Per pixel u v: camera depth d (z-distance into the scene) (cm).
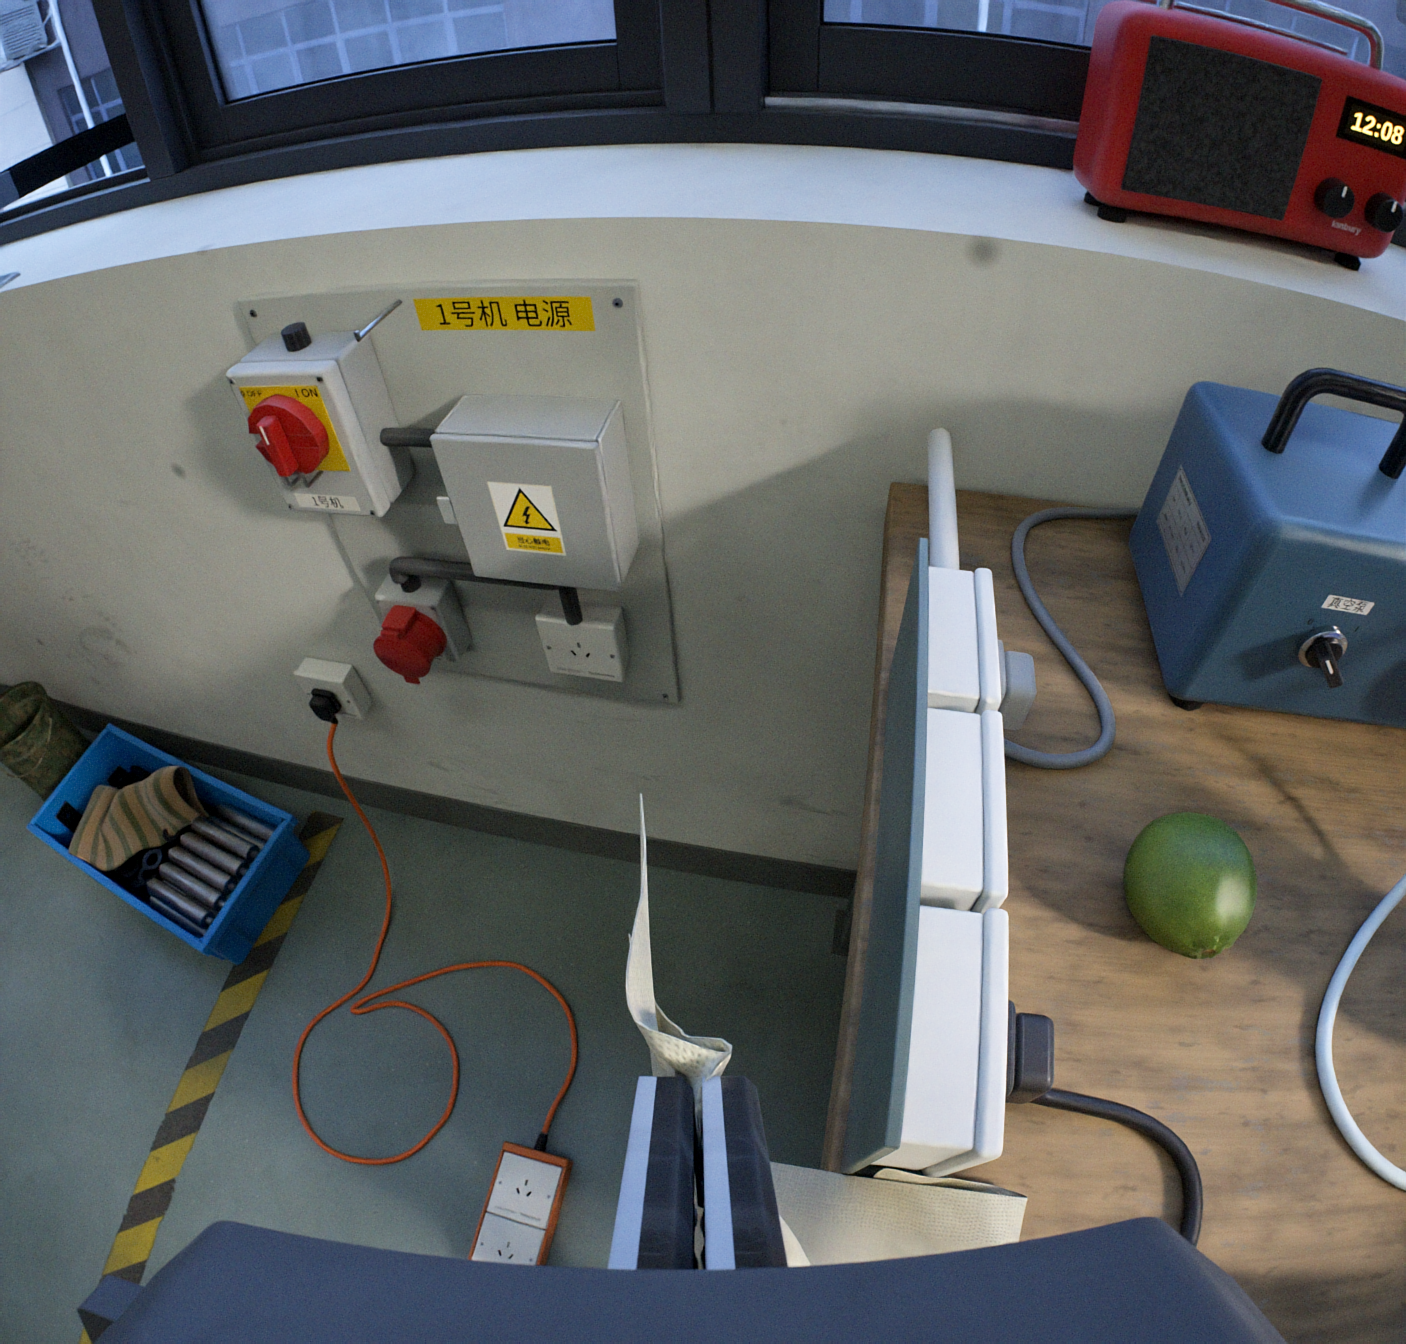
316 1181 91.3
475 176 60.4
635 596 75.5
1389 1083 26.1
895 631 47.5
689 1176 8.9
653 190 52.9
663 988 111.0
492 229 51.1
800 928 116.3
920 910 25.8
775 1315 5.0
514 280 53.3
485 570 66.8
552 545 62.6
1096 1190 25.9
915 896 24.7
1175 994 31.1
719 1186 8.4
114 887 109.6
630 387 57.8
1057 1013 31.3
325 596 89.2
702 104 59.4
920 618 33.2
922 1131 20.8
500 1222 85.8
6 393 73.5
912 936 23.8
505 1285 5.3
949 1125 20.9
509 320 55.3
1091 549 51.8
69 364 68.3
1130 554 51.3
